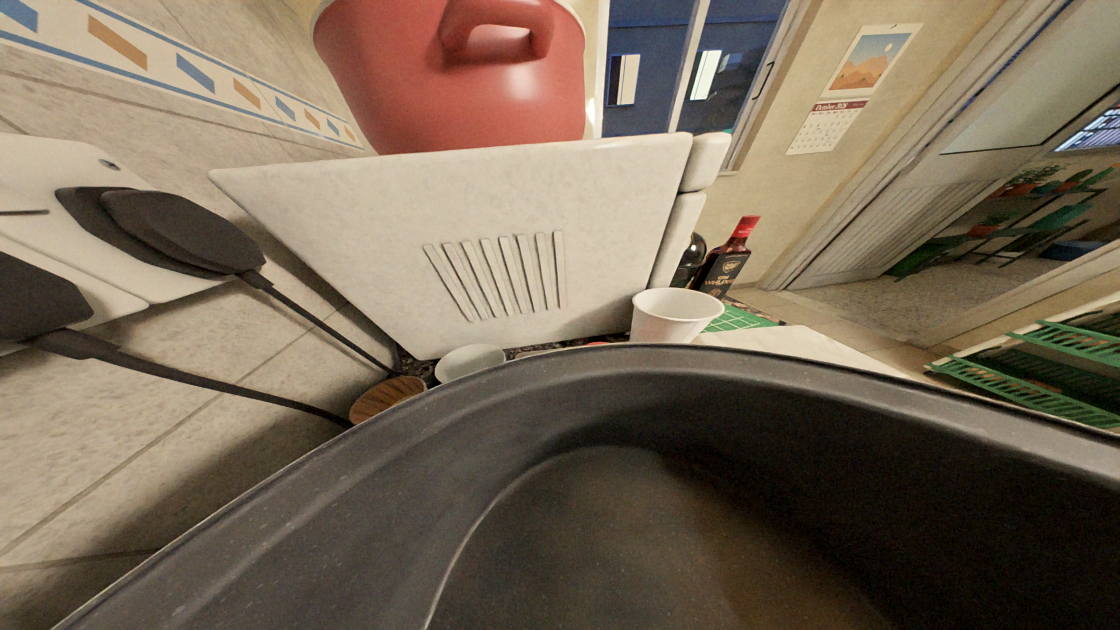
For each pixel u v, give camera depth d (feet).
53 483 0.304
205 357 0.470
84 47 0.417
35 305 0.242
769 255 5.796
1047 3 2.663
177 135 0.514
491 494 0.408
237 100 0.661
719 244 5.263
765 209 4.718
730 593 0.306
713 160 0.522
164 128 0.495
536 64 0.487
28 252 0.281
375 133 0.582
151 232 0.340
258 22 0.798
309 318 0.570
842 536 0.302
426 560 0.311
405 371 0.992
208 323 0.487
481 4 0.362
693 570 0.326
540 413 0.303
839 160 4.147
